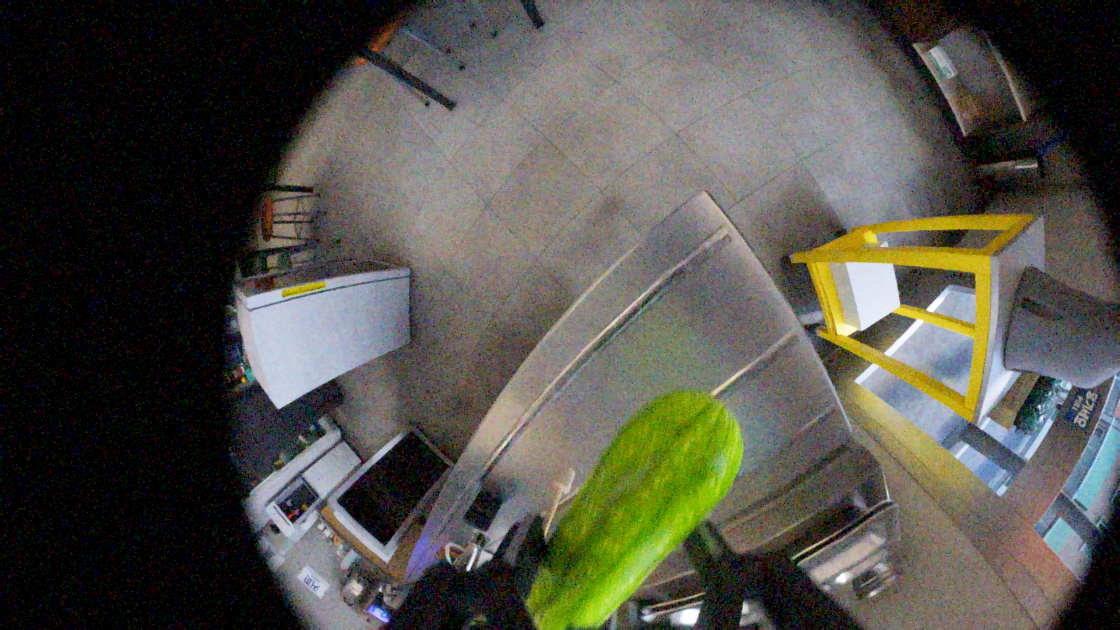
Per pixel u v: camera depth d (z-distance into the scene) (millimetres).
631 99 623
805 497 253
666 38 474
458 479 251
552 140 668
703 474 82
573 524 86
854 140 691
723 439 88
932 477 432
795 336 194
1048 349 133
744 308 186
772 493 284
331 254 568
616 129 681
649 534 79
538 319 980
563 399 208
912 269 958
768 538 244
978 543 228
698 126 696
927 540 340
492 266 859
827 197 825
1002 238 172
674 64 550
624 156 737
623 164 751
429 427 1178
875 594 312
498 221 783
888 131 640
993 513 240
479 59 367
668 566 298
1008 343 214
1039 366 159
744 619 357
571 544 81
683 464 81
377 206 577
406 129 435
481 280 876
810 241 911
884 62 420
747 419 228
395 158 493
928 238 878
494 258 847
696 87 610
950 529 309
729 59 537
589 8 332
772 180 800
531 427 218
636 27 430
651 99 629
